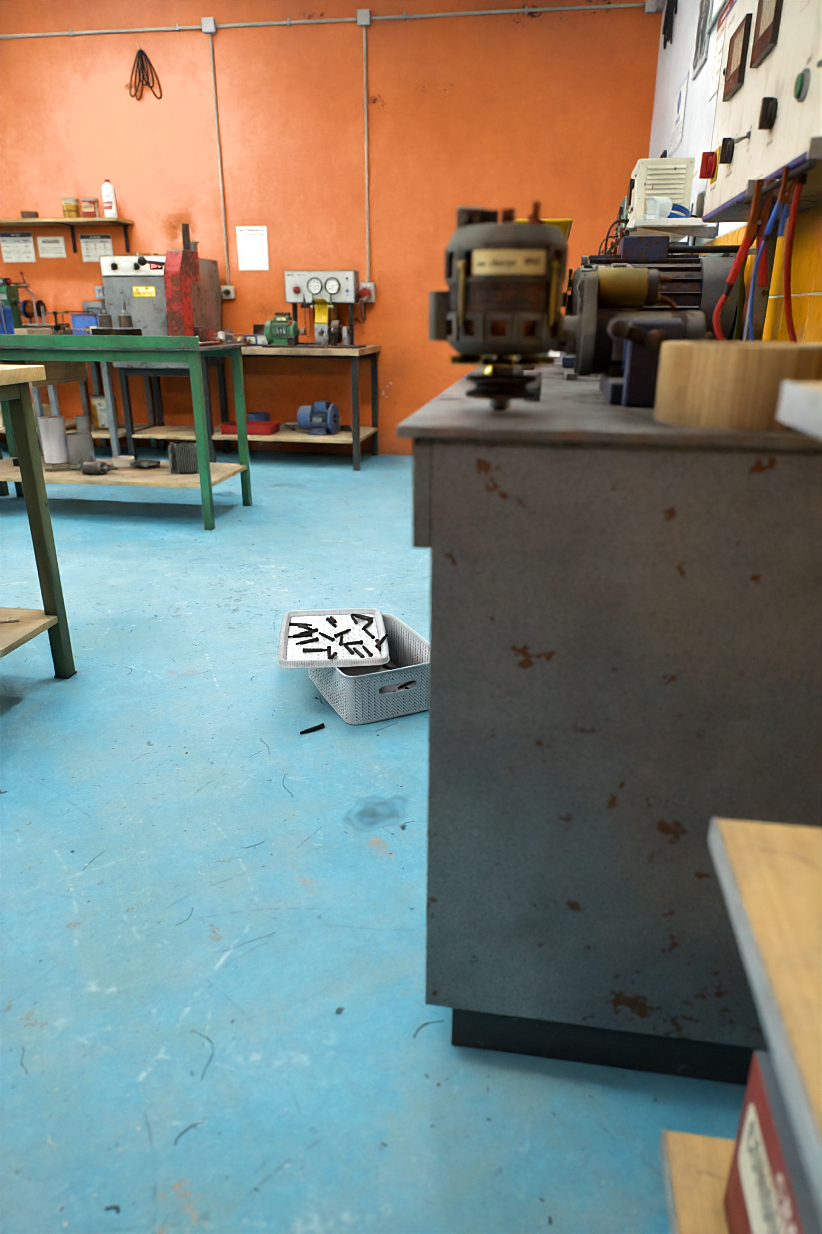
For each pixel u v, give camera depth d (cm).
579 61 479.0
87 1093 104.8
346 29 491.9
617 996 101.8
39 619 213.9
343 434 536.7
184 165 533.8
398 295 541.5
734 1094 105.1
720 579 81.0
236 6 496.7
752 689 84.5
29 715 202.9
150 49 512.6
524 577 84.1
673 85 400.2
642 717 87.6
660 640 84.2
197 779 175.4
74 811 164.0
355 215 528.2
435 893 100.5
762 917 58.5
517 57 483.1
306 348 495.5
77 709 206.1
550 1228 89.6
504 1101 104.0
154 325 510.1
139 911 136.7
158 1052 110.6
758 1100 67.9
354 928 133.1
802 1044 48.3
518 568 83.9
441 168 510.5
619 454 78.2
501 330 81.8
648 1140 99.2
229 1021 115.5
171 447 396.5
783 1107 64.8
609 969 100.4
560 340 84.6
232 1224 89.8
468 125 499.8
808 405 51.2
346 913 136.4
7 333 384.5
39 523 207.6
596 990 101.9
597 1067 108.7
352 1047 111.5
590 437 77.1
